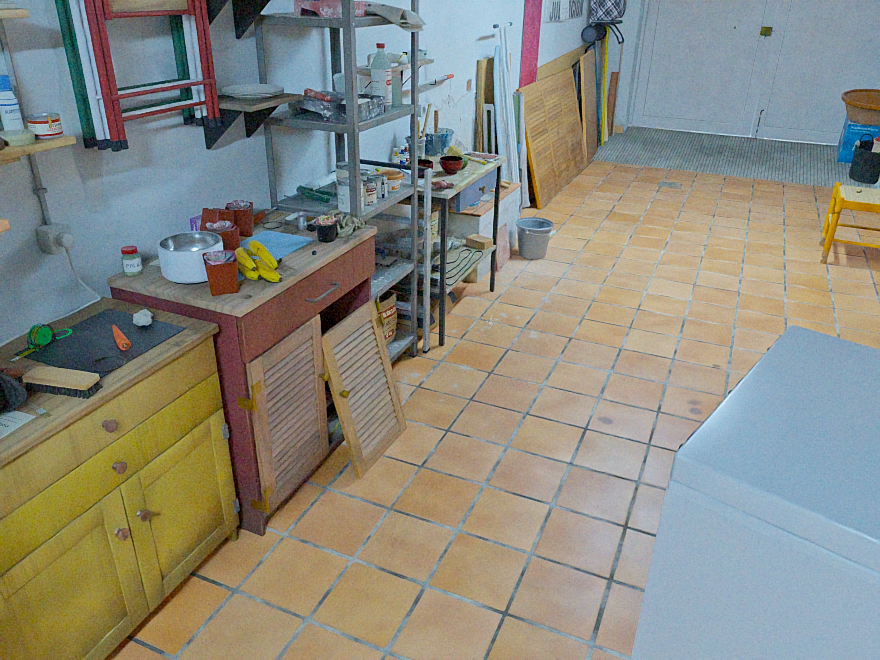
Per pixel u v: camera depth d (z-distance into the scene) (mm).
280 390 2205
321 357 2400
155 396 1801
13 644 1544
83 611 1723
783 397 1571
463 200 3363
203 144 2396
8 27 1705
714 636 1464
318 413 2458
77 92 1874
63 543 1618
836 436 1440
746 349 3579
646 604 1557
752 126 7621
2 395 1519
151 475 1845
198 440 1995
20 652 1566
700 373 3350
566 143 6392
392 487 2561
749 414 1507
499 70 4587
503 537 2344
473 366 3366
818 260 4752
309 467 2475
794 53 7159
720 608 1430
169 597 2092
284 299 2127
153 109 2081
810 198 6118
